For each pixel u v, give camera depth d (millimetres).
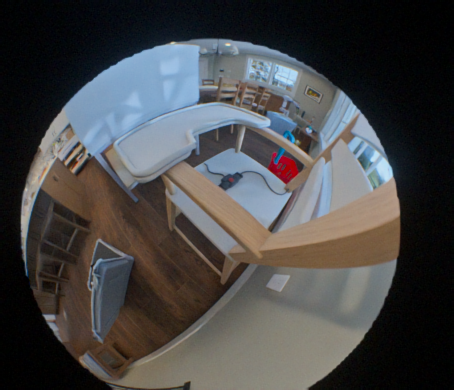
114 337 513
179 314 702
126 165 156
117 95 160
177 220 941
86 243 831
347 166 53
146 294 738
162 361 335
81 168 1337
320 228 57
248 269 773
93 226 900
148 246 865
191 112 264
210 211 155
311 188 133
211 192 162
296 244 74
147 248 859
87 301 605
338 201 59
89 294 645
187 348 391
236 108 286
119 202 995
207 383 100
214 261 845
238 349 209
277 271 439
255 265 714
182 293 760
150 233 900
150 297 733
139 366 311
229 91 851
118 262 494
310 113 1288
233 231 146
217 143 1304
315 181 132
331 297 118
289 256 88
